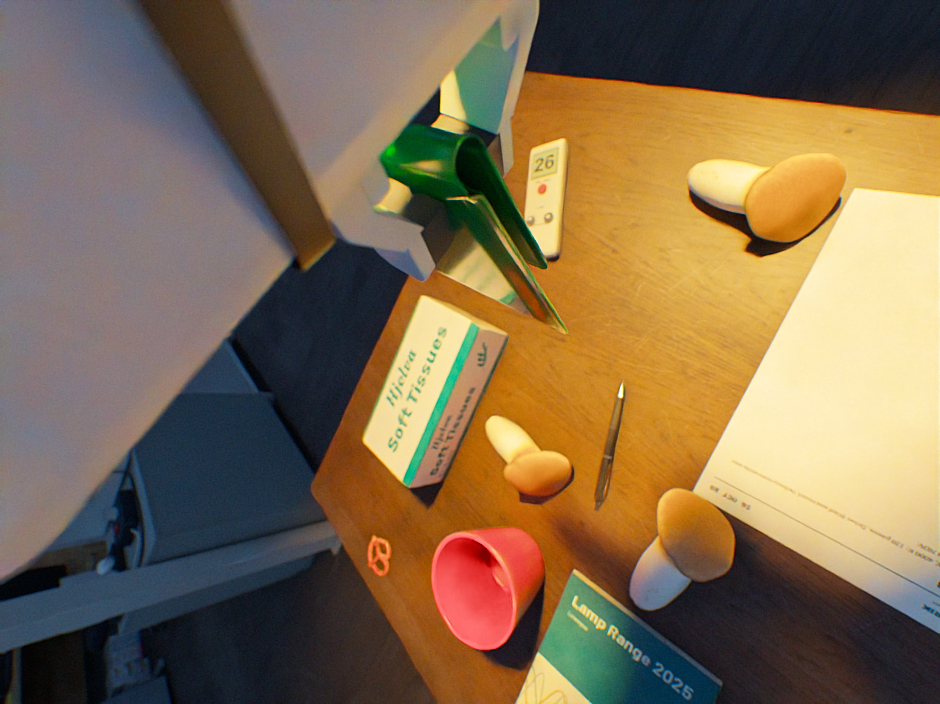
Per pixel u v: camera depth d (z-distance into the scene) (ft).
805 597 1.024
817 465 1.039
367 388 2.214
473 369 1.578
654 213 1.372
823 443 1.037
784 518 1.066
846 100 2.963
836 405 1.031
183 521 4.489
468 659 1.612
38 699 8.772
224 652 7.714
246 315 8.939
